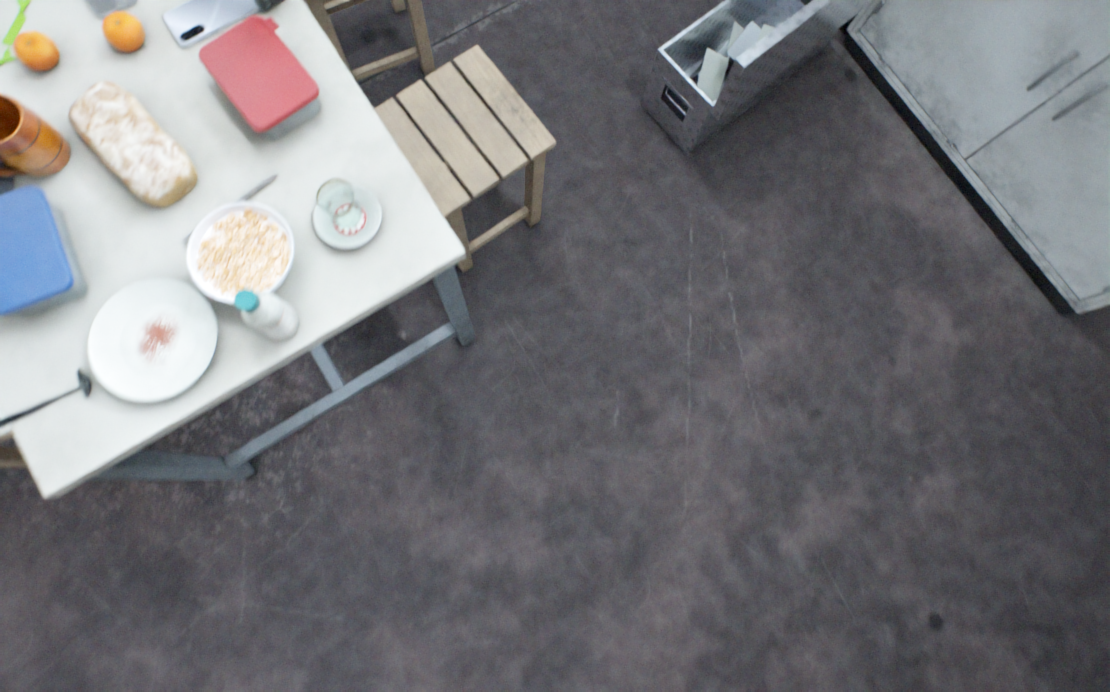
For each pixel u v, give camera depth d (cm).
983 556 174.6
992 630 171.0
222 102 114.8
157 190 106.7
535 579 170.8
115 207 110.5
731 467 177.7
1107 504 178.2
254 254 104.4
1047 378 184.8
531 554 172.0
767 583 171.9
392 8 203.2
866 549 174.3
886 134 198.7
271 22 111.8
